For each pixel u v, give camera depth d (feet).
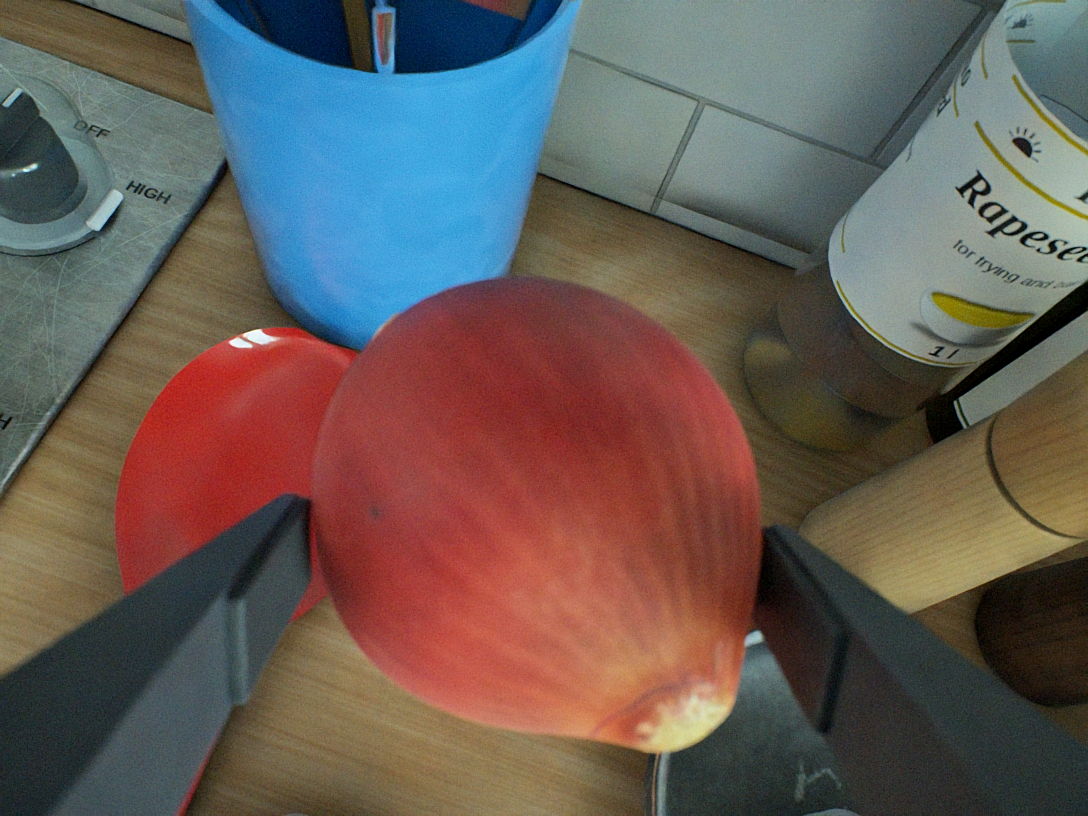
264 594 0.333
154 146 1.209
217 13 0.686
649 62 1.079
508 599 0.319
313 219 0.875
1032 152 0.687
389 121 0.728
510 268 1.168
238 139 0.827
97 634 0.266
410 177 0.802
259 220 0.954
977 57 0.737
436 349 0.353
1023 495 0.733
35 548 0.959
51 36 1.290
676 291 1.280
